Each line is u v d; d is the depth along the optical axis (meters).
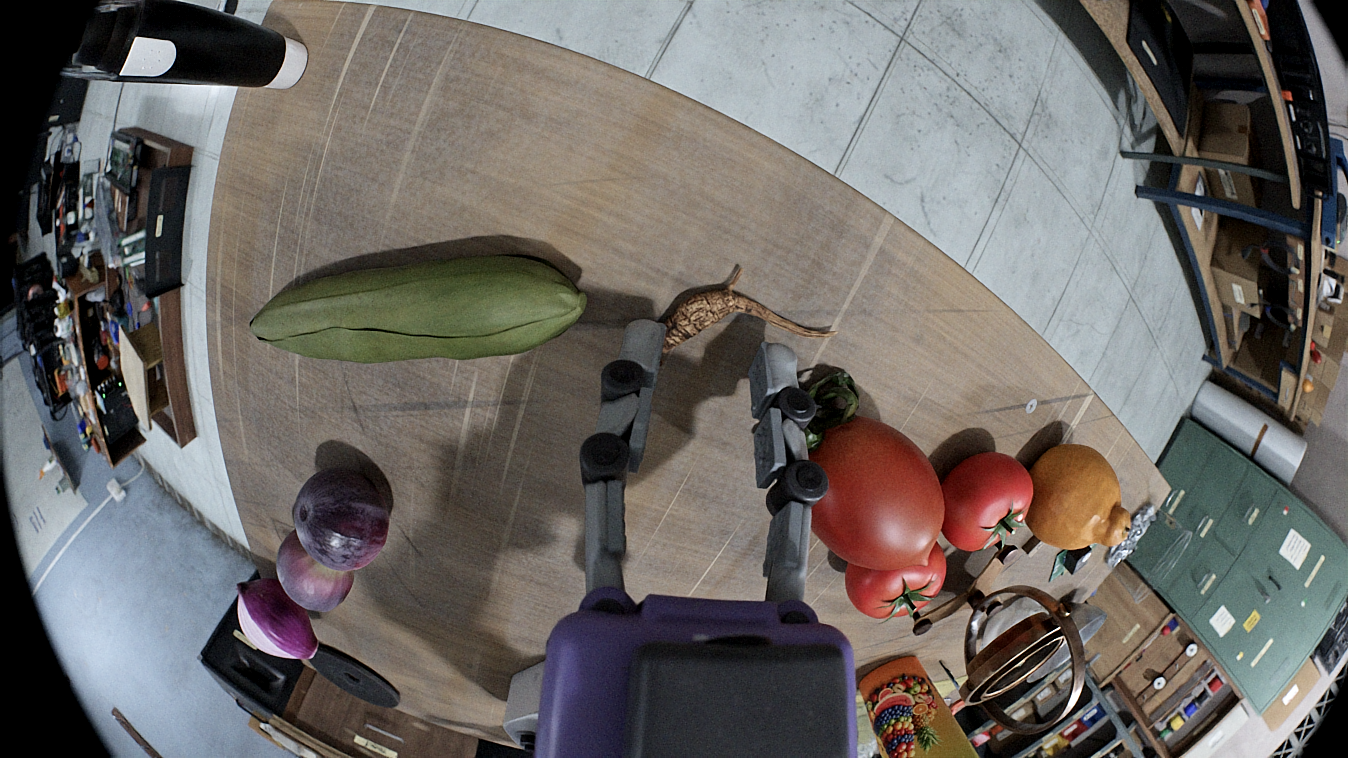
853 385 0.169
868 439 0.140
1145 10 0.451
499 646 0.231
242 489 0.162
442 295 0.106
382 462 0.166
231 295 0.120
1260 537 0.755
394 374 0.151
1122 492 0.269
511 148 0.125
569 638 0.062
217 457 0.979
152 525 0.773
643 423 0.110
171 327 0.694
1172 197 0.812
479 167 0.126
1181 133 0.618
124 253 0.447
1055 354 0.188
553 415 0.167
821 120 0.863
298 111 0.099
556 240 0.140
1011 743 1.834
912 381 0.181
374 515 0.148
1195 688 0.822
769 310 0.156
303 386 0.145
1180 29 0.449
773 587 0.093
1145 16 0.461
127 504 0.662
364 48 0.096
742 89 0.820
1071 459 0.183
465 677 0.250
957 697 0.411
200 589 0.841
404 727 0.776
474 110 0.117
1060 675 1.729
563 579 0.206
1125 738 0.961
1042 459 0.204
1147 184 0.981
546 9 0.686
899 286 0.162
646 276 0.149
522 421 0.166
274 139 0.100
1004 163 0.933
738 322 0.160
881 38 0.783
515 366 0.157
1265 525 0.745
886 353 0.173
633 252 0.145
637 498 0.188
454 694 0.264
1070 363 1.246
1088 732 1.337
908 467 0.133
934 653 0.313
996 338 0.178
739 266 0.152
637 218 0.141
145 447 0.870
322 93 0.099
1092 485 0.166
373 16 0.091
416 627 0.220
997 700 2.303
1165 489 0.303
